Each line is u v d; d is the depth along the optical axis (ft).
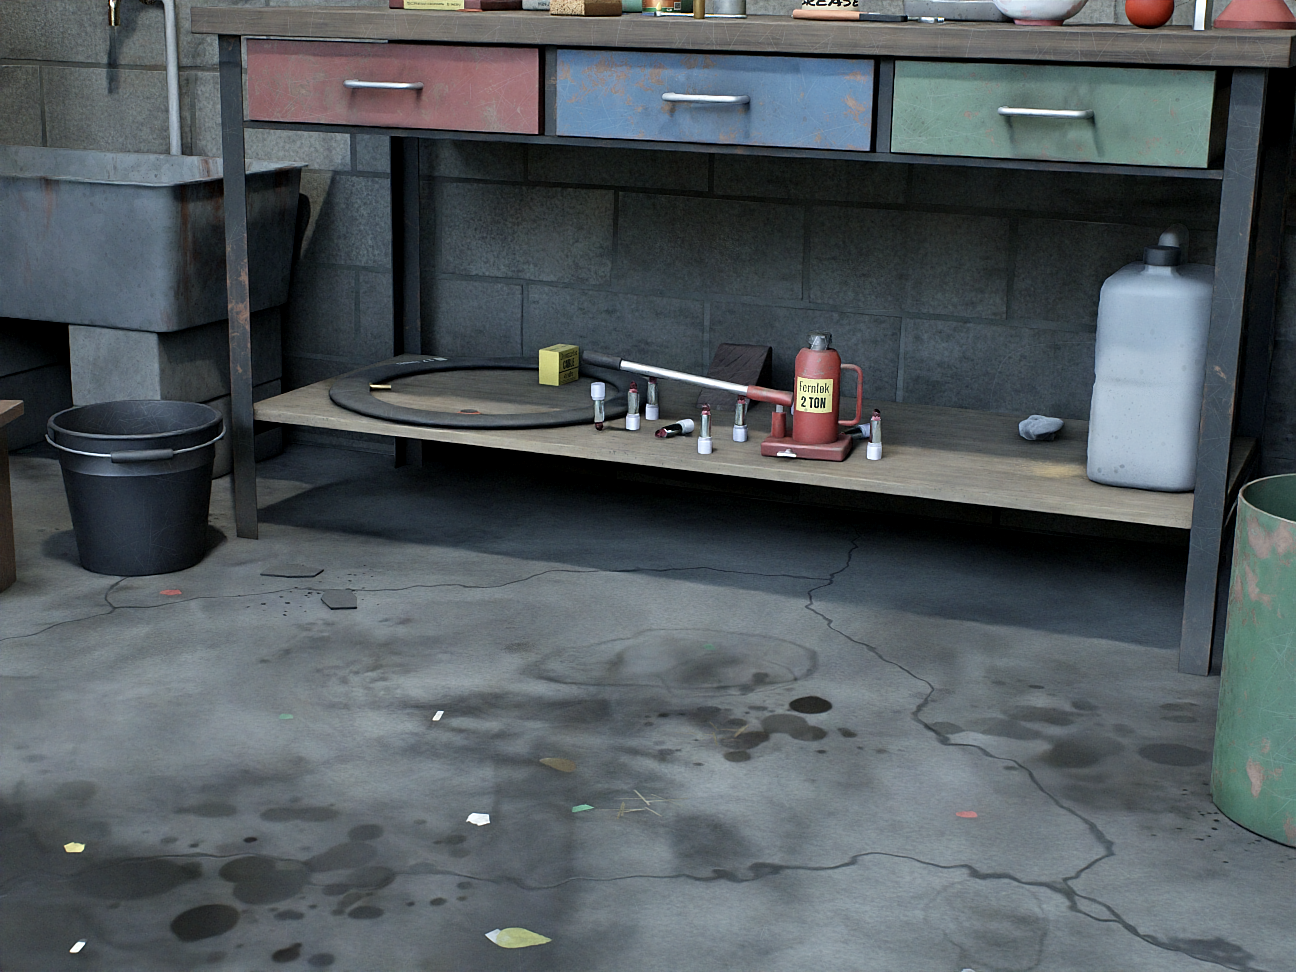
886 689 8.420
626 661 8.708
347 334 12.304
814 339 9.376
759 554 10.380
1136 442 8.920
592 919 6.307
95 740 7.701
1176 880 6.661
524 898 6.443
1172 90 8.094
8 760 7.491
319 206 12.170
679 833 6.957
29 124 12.877
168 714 7.986
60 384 12.639
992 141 8.428
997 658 8.836
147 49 12.392
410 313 11.883
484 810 7.119
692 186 11.180
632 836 6.925
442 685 8.370
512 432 9.895
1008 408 10.763
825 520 11.063
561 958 6.052
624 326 11.547
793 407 10.406
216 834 6.880
